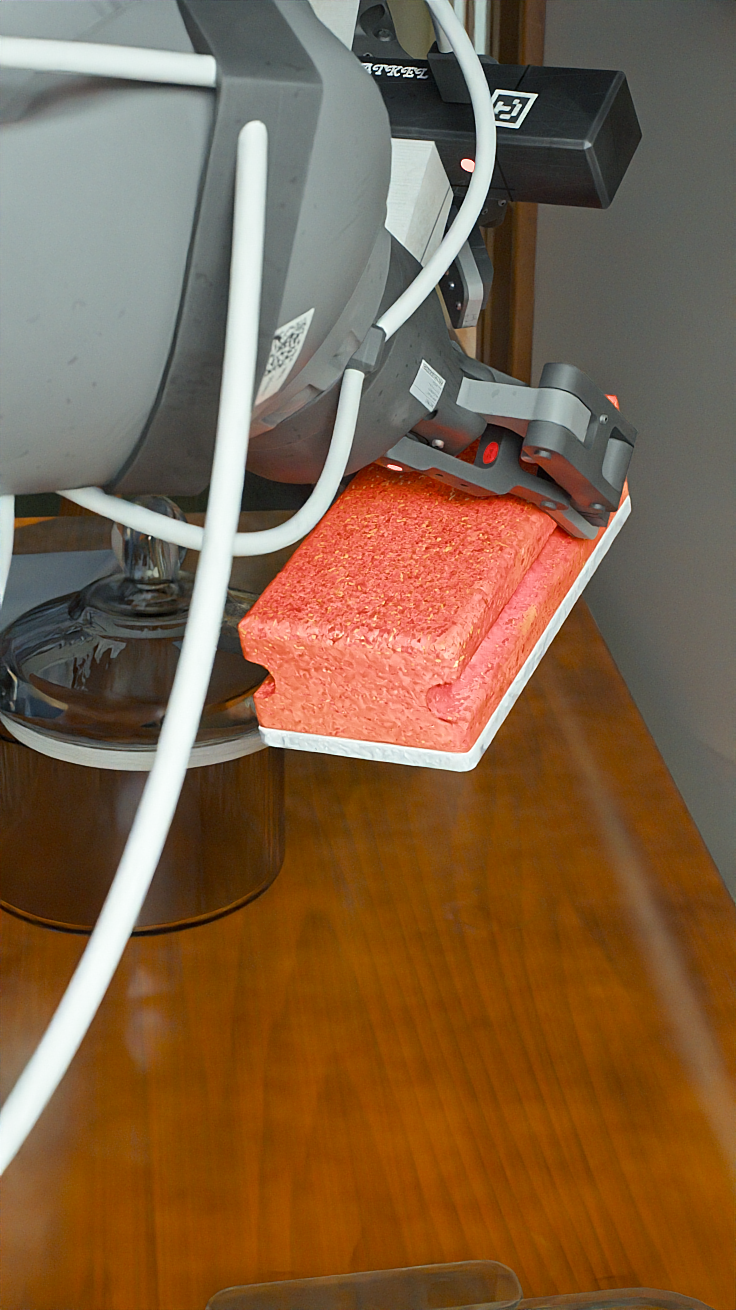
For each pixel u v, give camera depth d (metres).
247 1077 1.005
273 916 1.131
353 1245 0.901
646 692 1.436
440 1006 1.059
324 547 0.700
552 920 1.130
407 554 0.689
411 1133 0.969
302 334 0.462
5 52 0.377
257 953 1.100
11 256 0.396
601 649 1.432
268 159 0.410
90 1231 0.908
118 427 0.438
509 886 1.160
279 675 0.677
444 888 1.158
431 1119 0.978
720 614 1.246
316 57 0.431
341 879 1.166
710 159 1.233
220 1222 0.914
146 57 0.394
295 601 0.677
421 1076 1.007
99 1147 0.958
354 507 0.717
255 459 0.613
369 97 0.449
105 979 0.347
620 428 0.659
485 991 1.070
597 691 1.375
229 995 1.066
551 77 0.641
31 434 0.424
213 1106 0.986
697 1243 0.904
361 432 0.607
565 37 1.621
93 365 0.418
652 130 1.365
